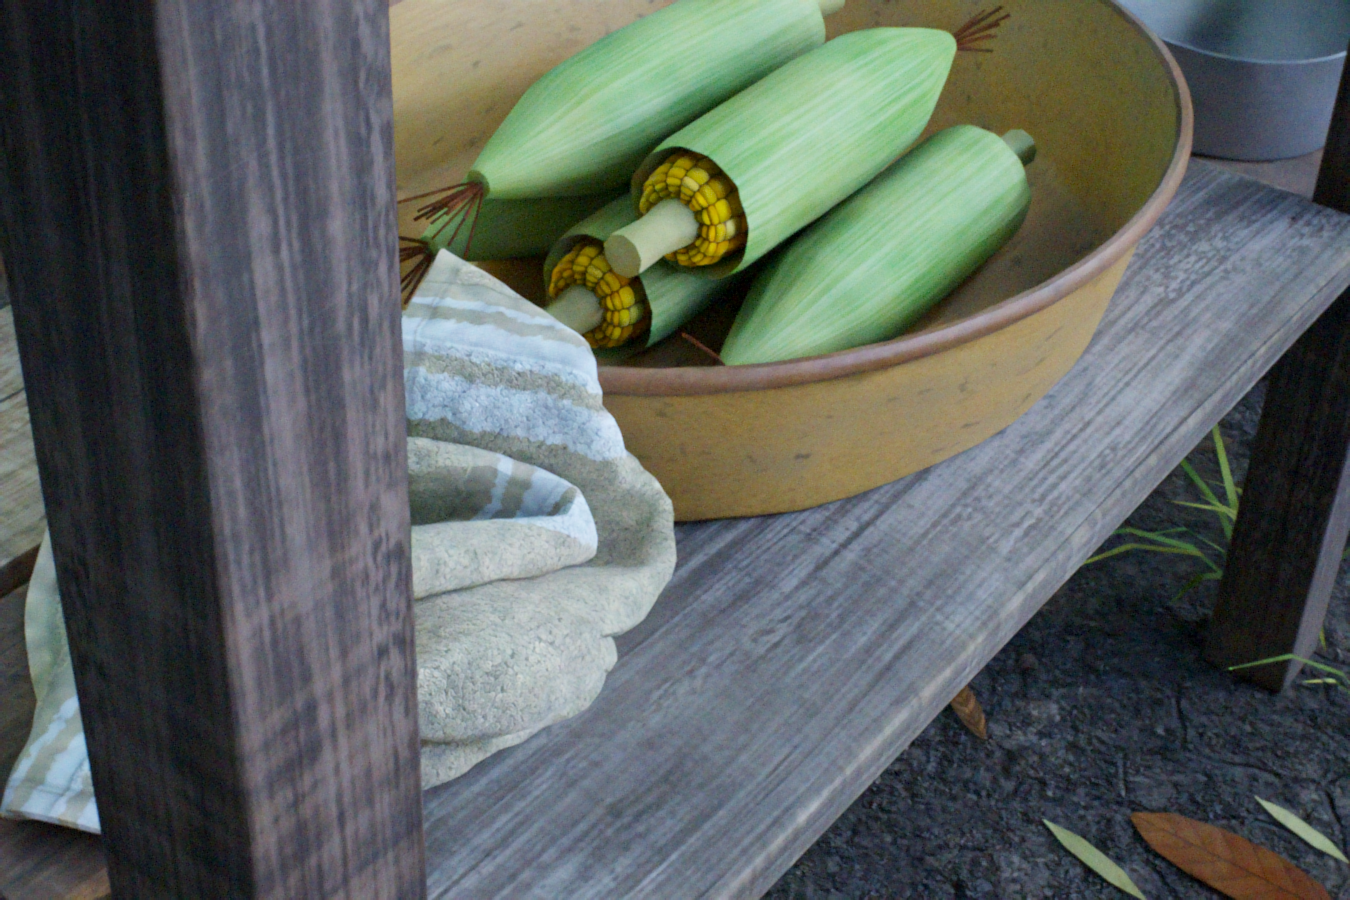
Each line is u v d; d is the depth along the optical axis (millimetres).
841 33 1084
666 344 893
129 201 335
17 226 359
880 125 874
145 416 361
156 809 427
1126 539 1297
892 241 864
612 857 662
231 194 336
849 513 811
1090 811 1106
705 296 880
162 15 311
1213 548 1293
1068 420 867
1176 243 990
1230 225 1006
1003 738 1149
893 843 1082
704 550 789
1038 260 961
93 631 409
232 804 406
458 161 1017
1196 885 1066
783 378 732
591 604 689
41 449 388
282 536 381
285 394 366
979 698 1174
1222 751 1147
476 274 749
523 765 693
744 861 662
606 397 737
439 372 720
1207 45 1511
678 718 714
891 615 762
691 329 903
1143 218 828
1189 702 1178
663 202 816
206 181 331
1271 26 1490
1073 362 880
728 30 909
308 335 366
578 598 689
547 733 706
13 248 363
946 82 1074
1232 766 1137
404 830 455
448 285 744
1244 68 1347
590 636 679
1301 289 960
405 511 410
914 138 914
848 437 780
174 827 426
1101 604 1245
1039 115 1038
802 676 734
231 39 323
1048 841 1087
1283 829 1100
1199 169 1051
